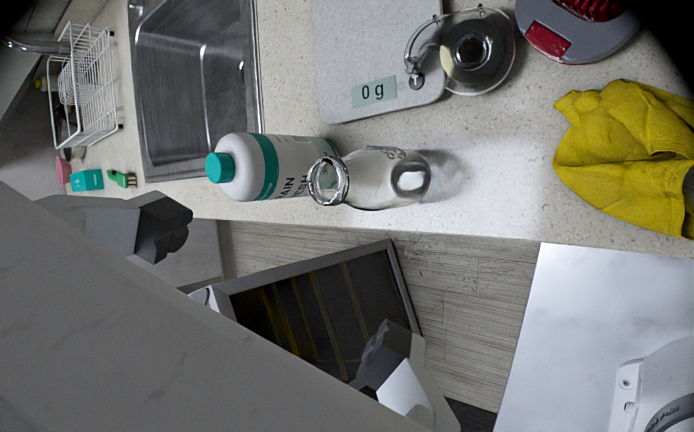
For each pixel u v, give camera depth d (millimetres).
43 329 53
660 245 257
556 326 425
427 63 335
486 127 330
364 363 114
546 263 417
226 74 842
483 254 1265
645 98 219
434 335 1484
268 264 2160
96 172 1141
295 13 448
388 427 69
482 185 347
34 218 70
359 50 381
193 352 63
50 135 1535
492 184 340
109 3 859
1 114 939
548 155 300
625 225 272
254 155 363
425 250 1419
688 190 233
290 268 1101
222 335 69
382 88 374
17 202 72
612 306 377
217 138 929
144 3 716
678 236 229
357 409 69
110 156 1061
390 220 430
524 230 330
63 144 999
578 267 393
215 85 883
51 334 53
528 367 461
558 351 430
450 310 1407
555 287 416
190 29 800
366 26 367
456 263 1343
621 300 369
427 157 379
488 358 1343
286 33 468
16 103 1323
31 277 59
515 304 1227
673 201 225
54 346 52
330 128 458
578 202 293
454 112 347
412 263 1474
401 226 422
